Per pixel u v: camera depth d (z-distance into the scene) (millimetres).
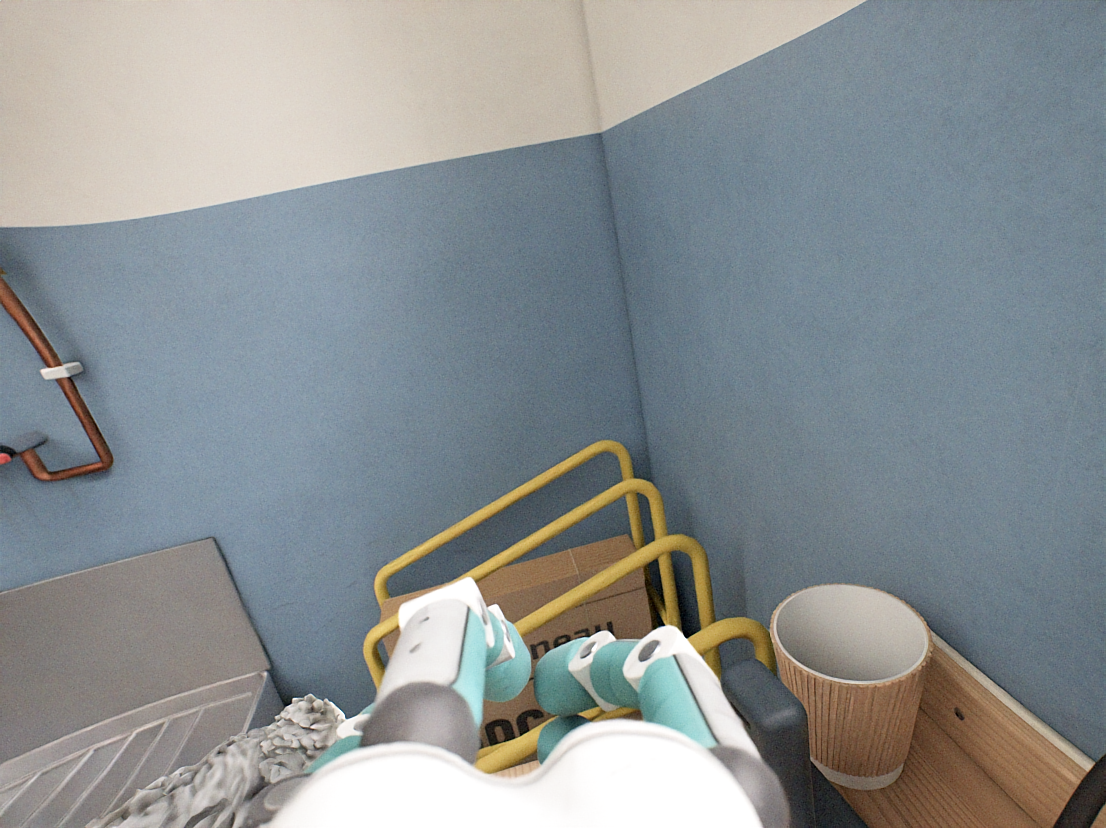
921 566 457
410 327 1048
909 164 375
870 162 409
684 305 824
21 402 963
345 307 1017
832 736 401
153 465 1029
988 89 315
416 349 1062
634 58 787
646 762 83
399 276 1020
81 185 893
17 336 936
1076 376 304
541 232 1045
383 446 1102
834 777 424
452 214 1008
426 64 933
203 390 1010
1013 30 303
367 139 948
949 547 422
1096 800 210
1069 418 312
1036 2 295
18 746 1121
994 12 310
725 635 629
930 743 443
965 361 369
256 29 876
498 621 171
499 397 1118
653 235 882
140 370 980
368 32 904
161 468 1033
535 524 1213
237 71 886
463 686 107
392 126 950
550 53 964
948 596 434
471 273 1042
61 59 856
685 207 743
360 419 1079
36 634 1066
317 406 1057
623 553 1091
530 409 1138
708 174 659
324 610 1176
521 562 1233
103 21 852
